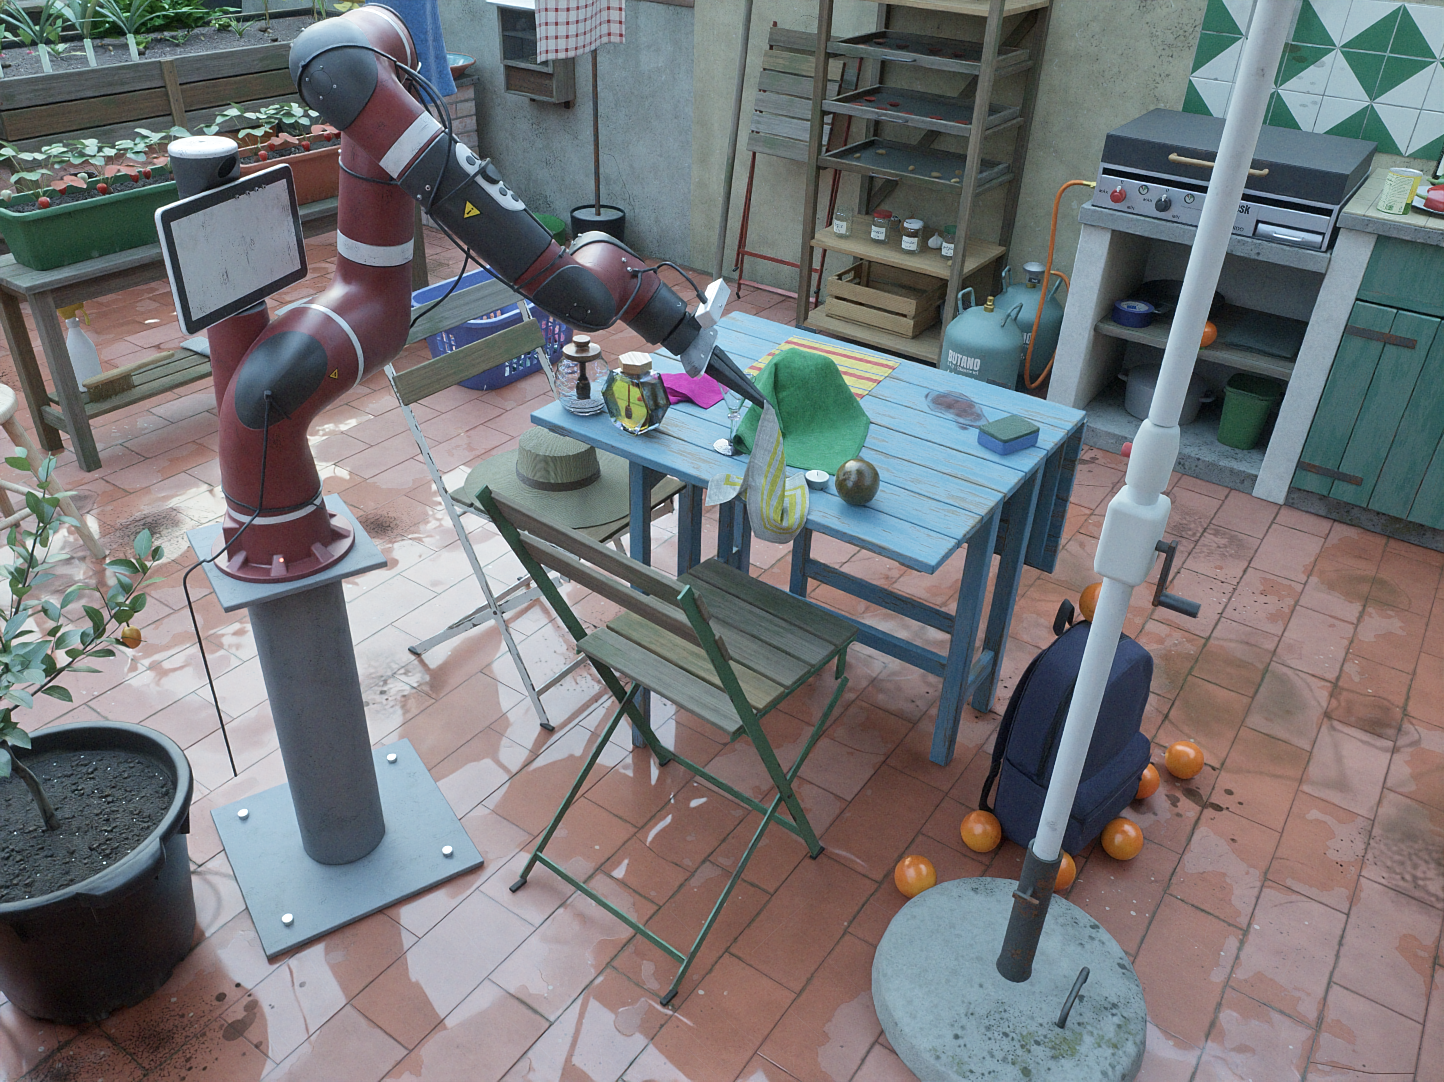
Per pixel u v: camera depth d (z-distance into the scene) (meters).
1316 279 3.495
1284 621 2.844
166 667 2.516
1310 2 3.236
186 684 2.471
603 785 2.266
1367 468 3.143
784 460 1.747
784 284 4.673
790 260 4.605
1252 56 1.088
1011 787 2.095
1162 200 3.133
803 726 2.438
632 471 2.007
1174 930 2.022
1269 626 2.823
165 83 4.267
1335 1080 1.788
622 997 1.861
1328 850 2.199
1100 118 3.694
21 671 1.423
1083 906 2.059
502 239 1.422
